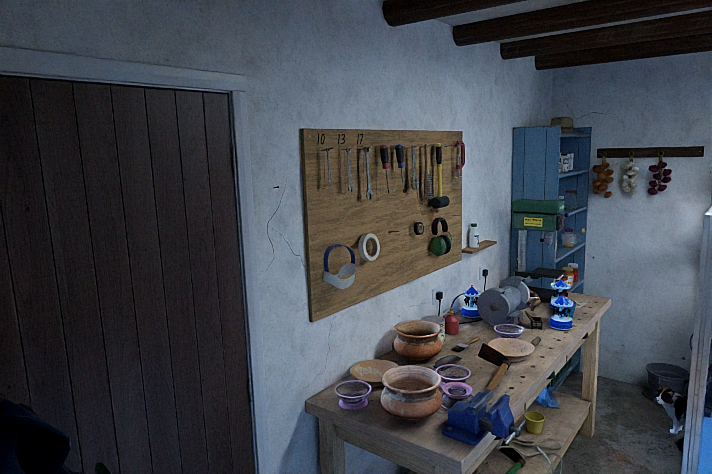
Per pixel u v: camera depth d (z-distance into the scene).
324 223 1.908
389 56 2.177
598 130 3.737
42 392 1.196
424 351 2.180
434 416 1.782
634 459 2.947
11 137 1.103
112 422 1.338
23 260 1.141
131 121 1.310
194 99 1.450
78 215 1.226
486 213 3.117
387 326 2.343
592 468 2.877
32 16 1.112
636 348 3.807
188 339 1.502
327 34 1.861
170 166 1.409
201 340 1.539
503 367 2.088
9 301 1.126
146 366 1.402
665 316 3.654
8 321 1.128
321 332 1.973
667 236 3.568
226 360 1.621
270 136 1.684
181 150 1.431
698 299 1.431
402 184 2.221
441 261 2.669
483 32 2.500
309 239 1.850
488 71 2.969
